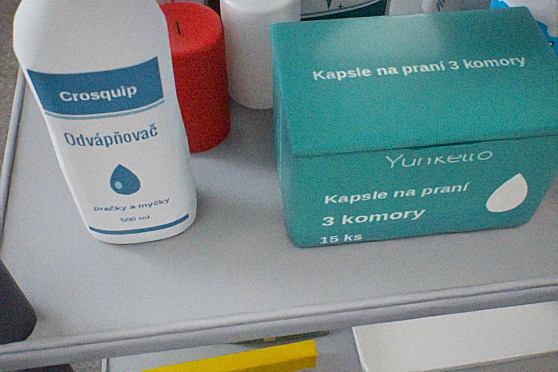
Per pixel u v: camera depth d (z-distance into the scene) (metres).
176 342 0.397
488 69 0.380
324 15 0.509
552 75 0.377
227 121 0.482
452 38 0.397
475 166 0.374
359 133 0.346
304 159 0.350
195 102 0.438
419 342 0.757
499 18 0.411
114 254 0.425
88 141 0.341
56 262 0.421
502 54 0.388
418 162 0.364
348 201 0.386
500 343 0.758
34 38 0.292
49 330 0.391
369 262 0.424
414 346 0.754
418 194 0.390
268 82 0.487
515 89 0.369
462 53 0.388
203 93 0.435
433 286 0.414
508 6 0.436
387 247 0.432
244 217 0.446
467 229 0.431
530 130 0.352
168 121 0.350
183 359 0.743
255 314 0.394
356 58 0.384
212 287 0.411
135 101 0.325
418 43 0.394
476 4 0.508
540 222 0.447
